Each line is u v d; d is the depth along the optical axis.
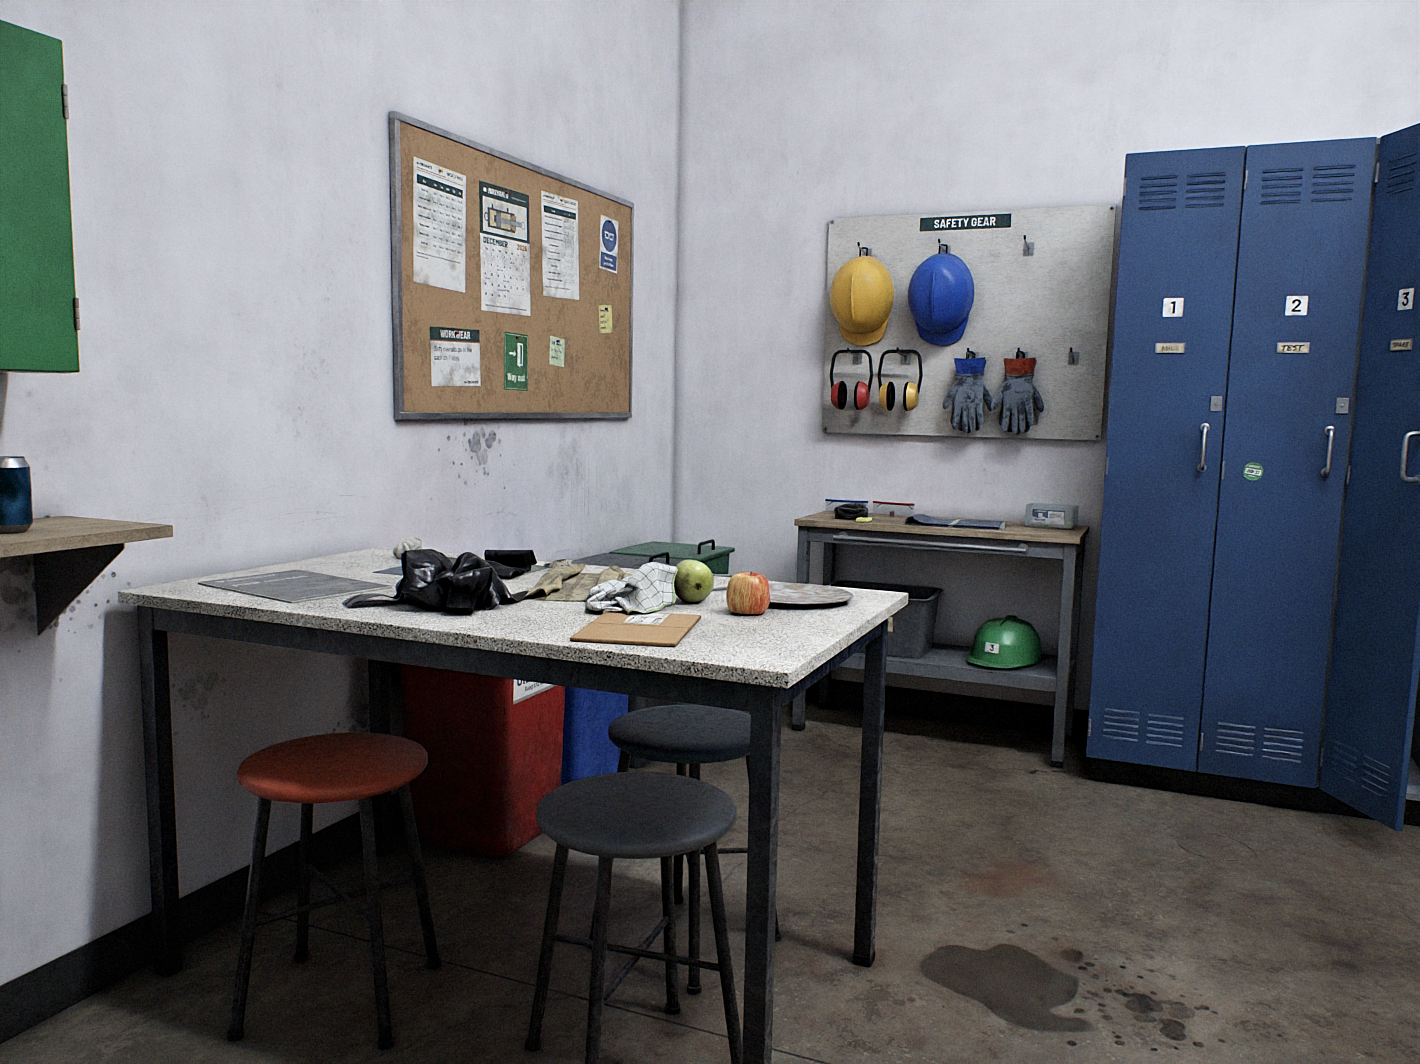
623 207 3.579
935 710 3.813
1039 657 3.478
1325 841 2.793
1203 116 3.287
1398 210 2.666
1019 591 3.657
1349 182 2.768
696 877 2.016
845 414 3.807
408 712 2.625
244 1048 1.818
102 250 1.892
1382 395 2.716
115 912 2.006
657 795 1.751
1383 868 2.633
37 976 1.868
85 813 1.936
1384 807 2.696
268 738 2.324
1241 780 3.068
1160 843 2.759
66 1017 1.897
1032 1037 1.895
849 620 1.794
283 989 2.000
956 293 3.479
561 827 1.622
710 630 1.693
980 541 3.348
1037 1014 1.966
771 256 3.875
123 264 1.931
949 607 3.758
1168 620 3.052
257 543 2.259
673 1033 1.885
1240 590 2.971
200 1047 1.818
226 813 2.232
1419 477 2.583
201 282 2.087
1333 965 2.164
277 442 2.290
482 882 2.460
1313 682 2.924
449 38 2.721
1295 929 2.312
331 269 2.401
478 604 1.826
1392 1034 1.926
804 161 3.790
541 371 3.188
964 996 2.022
